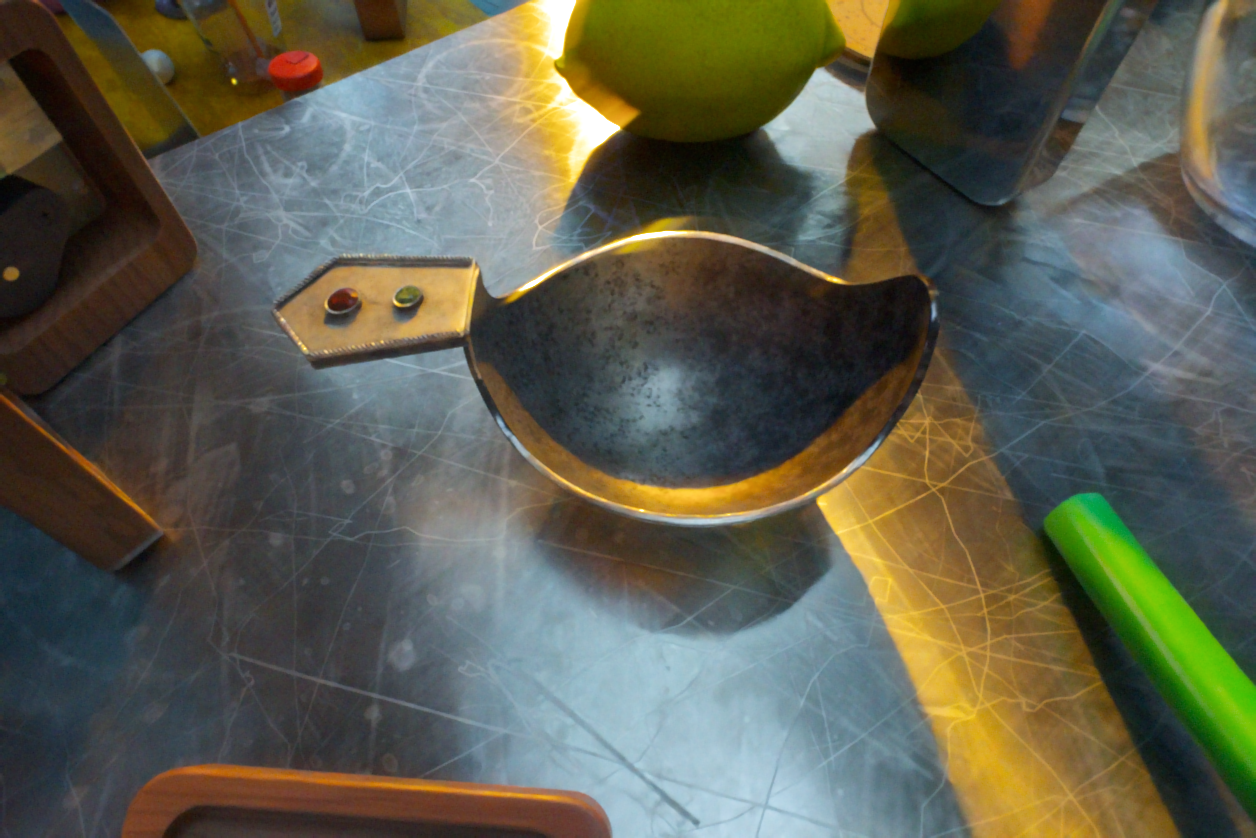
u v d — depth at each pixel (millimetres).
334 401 223
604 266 208
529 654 182
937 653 183
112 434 216
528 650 183
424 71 318
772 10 239
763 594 191
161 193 231
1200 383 229
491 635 184
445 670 180
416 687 177
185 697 176
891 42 269
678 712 175
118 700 175
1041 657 183
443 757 169
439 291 167
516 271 253
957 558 197
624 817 163
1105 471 212
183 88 717
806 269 202
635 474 204
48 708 174
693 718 174
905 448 215
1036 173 254
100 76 727
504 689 177
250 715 174
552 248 259
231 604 188
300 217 267
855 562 196
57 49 190
